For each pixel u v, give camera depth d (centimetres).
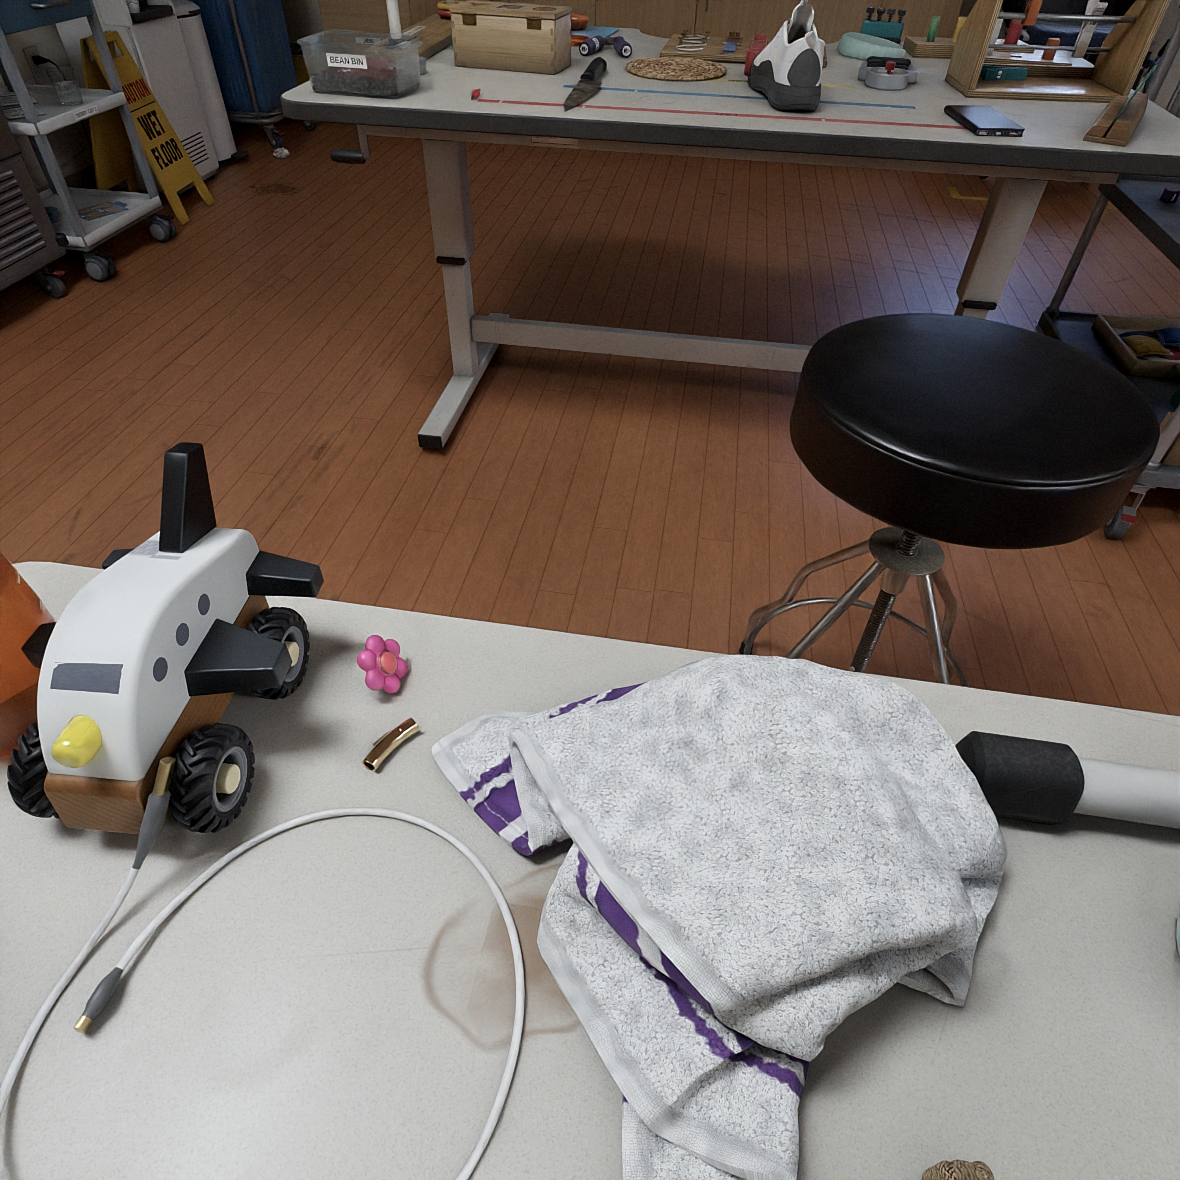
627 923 28.1
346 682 40.1
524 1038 28.2
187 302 245.4
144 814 30.6
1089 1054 28.2
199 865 32.8
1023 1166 25.7
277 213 306.4
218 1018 28.5
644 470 182.6
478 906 31.7
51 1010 28.6
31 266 230.6
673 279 265.3
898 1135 26.3
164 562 33.9
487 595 151.0
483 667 41.0
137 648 30.0
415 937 30.8
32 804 32.2
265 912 31.4
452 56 157.7
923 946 27.3
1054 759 33.3
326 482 177.0
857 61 161.2
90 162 314.2
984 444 70.2
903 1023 28.8
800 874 26.6
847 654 141.4
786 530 167.2
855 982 25.5
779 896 26.1
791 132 119.2
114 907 30.6
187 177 299.4
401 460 183.9
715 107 129.5
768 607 128.1
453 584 153.1
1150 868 33.4
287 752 37.0
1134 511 160.4
